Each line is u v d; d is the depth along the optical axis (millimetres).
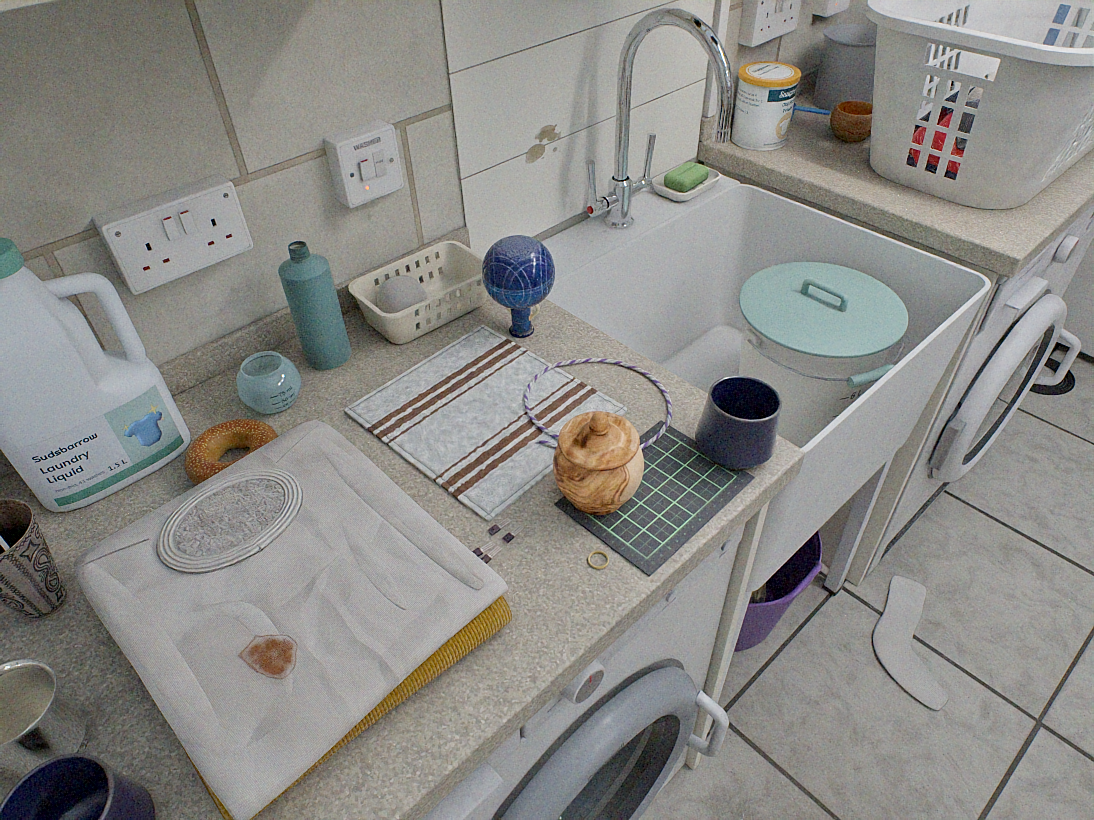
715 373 1501
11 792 527
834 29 1541
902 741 1507
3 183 729
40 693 616
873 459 1249
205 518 706
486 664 673
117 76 751
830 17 1593
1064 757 1479
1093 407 2202
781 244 1424
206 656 611
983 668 1617
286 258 982
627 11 1175
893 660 1619
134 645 617
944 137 1281
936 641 1666
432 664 638
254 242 940
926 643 1665
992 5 1479
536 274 930
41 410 732
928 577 1788
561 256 1250
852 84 1508
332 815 583
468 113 1061
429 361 984
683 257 1405
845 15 1630
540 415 904
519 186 1199
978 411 1461
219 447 854
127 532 702
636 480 755
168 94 791
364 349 1013
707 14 1308
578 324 1043
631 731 905
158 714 646
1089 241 1606
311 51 872
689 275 1447
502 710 642
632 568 745
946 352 1191
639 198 1393
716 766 1481
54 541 786
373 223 1049
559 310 1069
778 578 1731
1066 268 1573
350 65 913
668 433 879
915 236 1246
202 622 634
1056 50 1022
